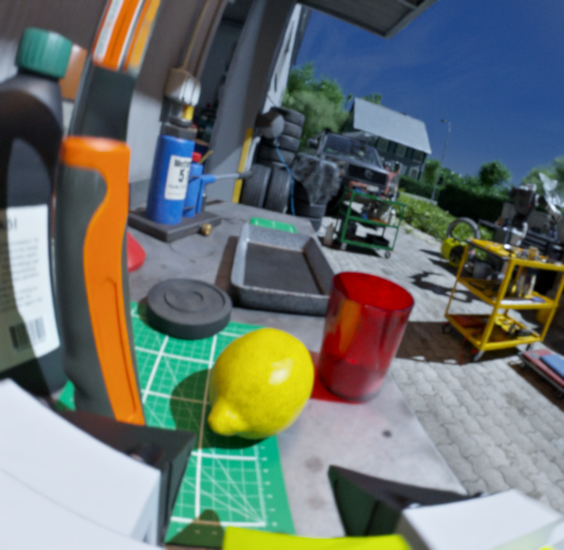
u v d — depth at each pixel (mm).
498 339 1985
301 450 166
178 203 458
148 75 491
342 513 70
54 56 85
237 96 2991
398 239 5744
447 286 3536
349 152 9359
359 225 6051
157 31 460
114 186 75
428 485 158
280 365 165
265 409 143
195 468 114
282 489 126
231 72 2960
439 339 2108
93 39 56
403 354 1785
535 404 1434
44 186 95
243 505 105
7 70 118
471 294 3442
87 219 65
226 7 4693
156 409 141
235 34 5471
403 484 77
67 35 200
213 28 791
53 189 104
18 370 68
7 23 97
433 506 54
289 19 3552
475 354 1832
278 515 107
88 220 66
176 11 509
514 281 2298
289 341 192
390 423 219
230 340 259
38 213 92
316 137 8267
